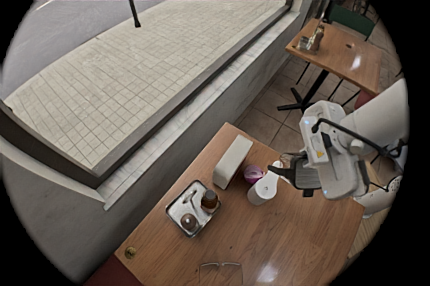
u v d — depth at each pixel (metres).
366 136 0.248
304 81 2.066
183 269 0.542
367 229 0.671
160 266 0.546
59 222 0.484
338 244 0.561
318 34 1.052
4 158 0.270
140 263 0.549
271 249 0.570
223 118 1.353
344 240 0.566
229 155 0.588
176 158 1.003
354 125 0.264
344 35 1.325
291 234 0.594
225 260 0.556
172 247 0.579
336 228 0.594
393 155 0.244
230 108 1.360
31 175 0.341
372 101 0.246
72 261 0.652
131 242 0.585
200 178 0.713
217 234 0.602
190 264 0.550
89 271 0.851
